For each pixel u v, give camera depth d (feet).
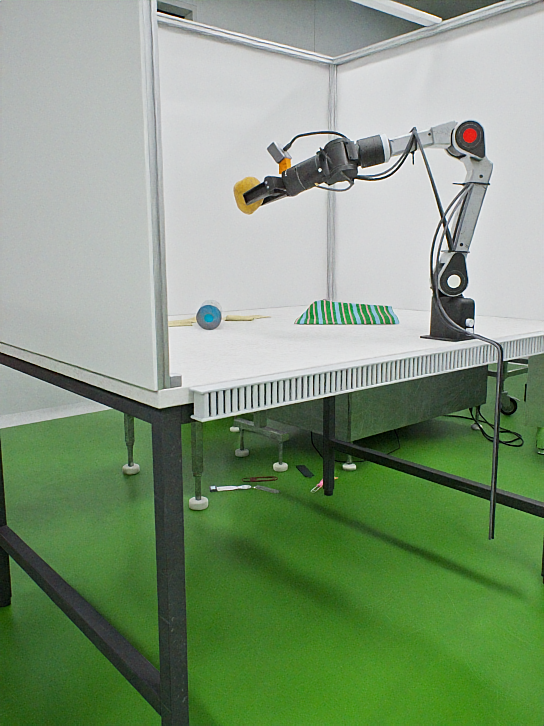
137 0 2.636
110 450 9.745
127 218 2.912
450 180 6.241
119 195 2.945
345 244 7.384
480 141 4.241
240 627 5.165
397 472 8.720
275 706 4.282
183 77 6.079
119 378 3.157
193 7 12.556
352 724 4.122
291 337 4.677
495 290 6.004
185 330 5.118
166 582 3.128
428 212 6.473
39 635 5.088
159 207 2.808
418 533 6.851
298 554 6.386
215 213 6.492
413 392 9.424
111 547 6.565
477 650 4.870
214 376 3.238
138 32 2.659
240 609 5.421
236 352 3.999
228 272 6.683
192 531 6.920
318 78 7.121
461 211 4.313
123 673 3.638
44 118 3.488
